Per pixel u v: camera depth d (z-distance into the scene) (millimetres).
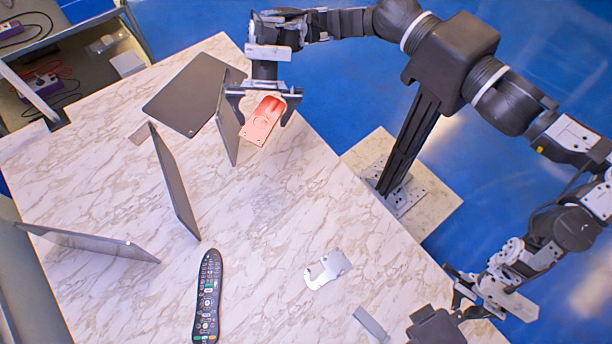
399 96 2194
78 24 1258
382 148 1459
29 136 1036
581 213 581
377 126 2082
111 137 1043
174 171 911
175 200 761
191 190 972
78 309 821
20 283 1067
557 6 2651
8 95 1491
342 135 2044
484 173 1956
